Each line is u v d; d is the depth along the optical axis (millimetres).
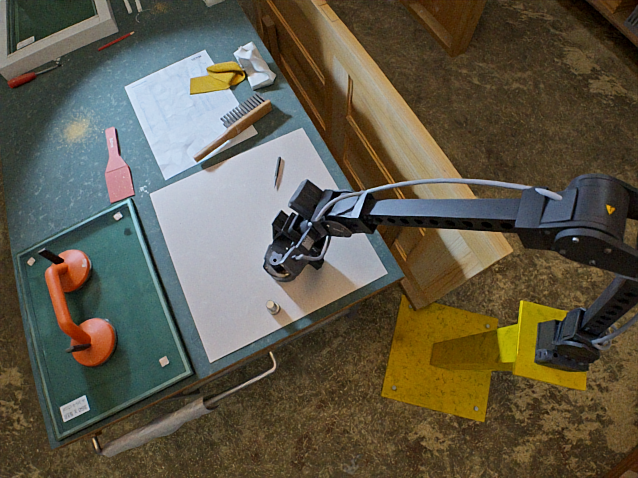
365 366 1591
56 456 1435
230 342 804
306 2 1239
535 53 2293
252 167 969
